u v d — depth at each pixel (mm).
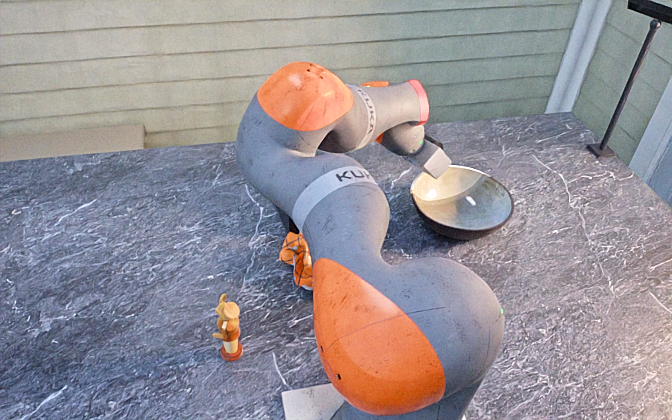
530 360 1105
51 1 1899
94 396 1008
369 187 769
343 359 619
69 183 1473
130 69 2118
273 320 1154
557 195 1516
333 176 769
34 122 2166
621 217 1455
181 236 1335
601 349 1132
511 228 1405
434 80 2471
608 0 2328
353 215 726
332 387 1032
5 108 2100
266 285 1226
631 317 1199
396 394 606
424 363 605
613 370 1095
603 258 1335
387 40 2295
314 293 706
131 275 1234
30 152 2044
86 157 1564
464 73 2486
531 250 1346
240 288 1217
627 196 1525
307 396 1016
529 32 2431
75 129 2224
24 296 1177
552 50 2515
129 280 1223
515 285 1257
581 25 2451
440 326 615
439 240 1360
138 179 1497
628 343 1146
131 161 1558
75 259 1265
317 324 672
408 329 611
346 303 643
